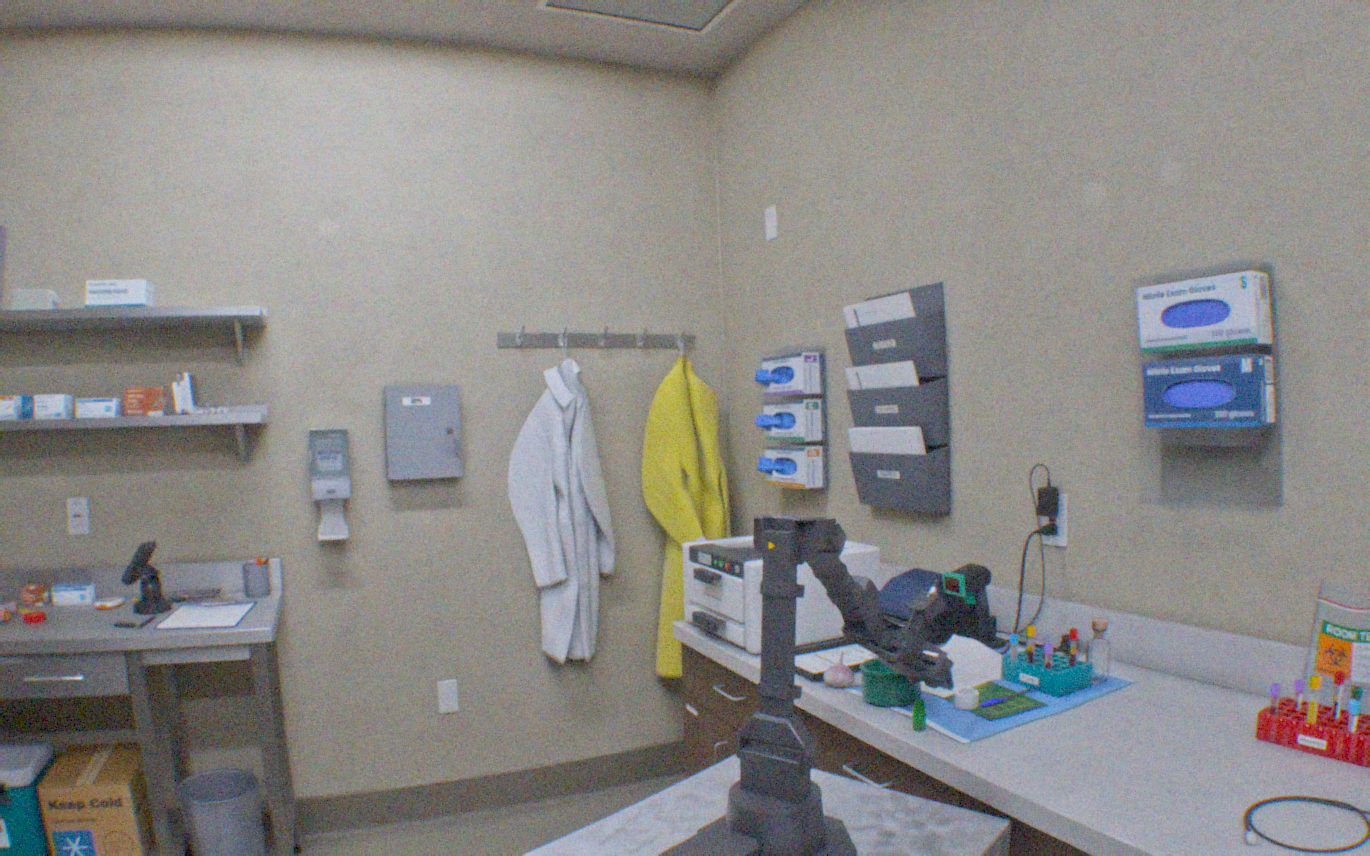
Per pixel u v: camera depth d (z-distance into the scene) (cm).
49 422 191.2
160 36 225.4
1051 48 159.8
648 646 293.3
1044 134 164.3
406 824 253.8
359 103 253.6
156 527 225.7
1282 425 118.2
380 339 256.5
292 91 244.3
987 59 177.8
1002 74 174.0
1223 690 123.8
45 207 211.3
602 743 284.9
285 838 192.6
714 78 308.1
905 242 210.3
